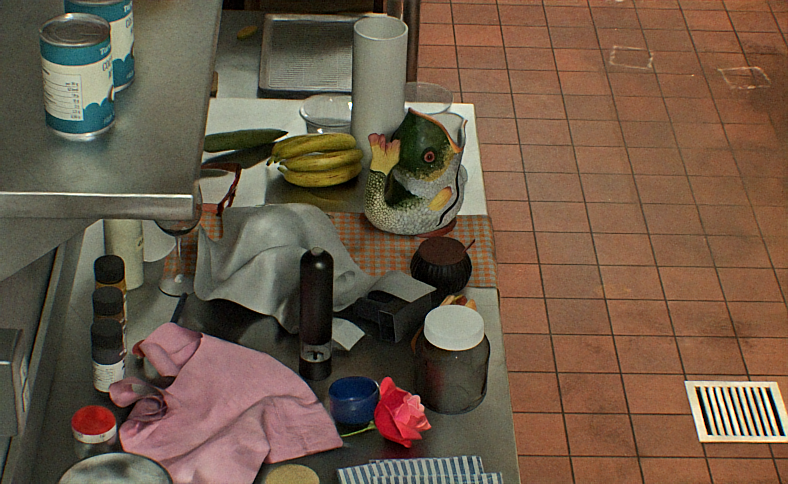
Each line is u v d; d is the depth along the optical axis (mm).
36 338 2589
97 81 1898
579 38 5694
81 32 1891
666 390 4179
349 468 2526
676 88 5434
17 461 2368
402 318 2767
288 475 2415
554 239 4704
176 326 2727
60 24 1910
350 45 5026
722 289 4538
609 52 5620
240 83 4853
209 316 2821
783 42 5729
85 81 1890
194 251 2972
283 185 3158
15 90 2008
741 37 5746
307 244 2901
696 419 4087
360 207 3107
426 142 2925
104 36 1881
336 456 2549
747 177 5008
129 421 2570
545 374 4214
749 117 5301
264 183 3162
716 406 4130
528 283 4528
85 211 1842
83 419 2499
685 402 4143
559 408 4108
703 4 5942
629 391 4170
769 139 5195
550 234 4723
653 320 4413
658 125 5237
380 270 2944
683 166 5046
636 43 5680
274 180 3171
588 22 5793
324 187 3158
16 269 2016
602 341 4332
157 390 2659
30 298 2563
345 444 2572
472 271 2953
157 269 2925
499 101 5323
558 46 5641
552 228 4748
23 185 1840
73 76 1884
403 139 2927
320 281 2595
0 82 2022
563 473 3917
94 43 1872
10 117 1956
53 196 1832
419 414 2554
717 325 4405
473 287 2916
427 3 5865
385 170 2914
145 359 2722
